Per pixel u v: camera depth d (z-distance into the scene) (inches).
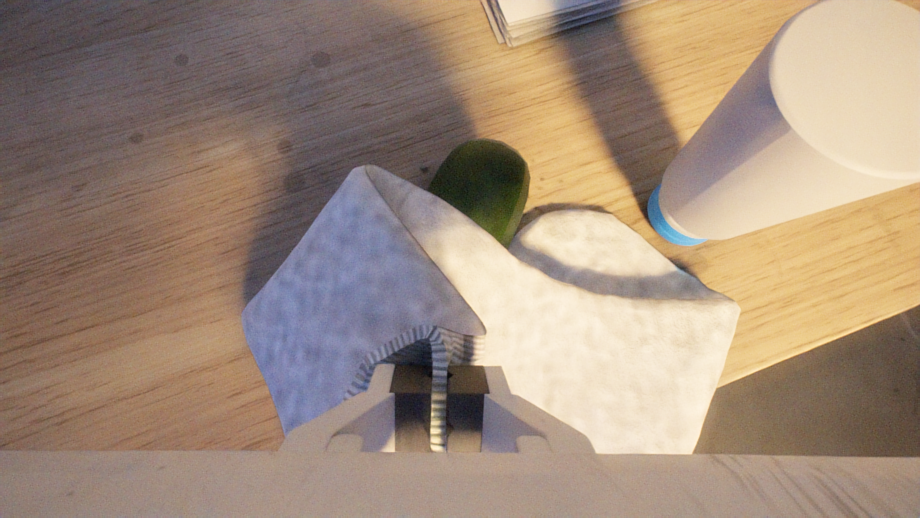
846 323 8.34
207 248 8.41
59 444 7.50
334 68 9.47
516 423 3.18
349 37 9.67
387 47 9.63
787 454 41.04
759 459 2.30
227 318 8.09
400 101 9.30
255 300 7.34
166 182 8.72
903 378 43.04
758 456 2.33
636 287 8.10
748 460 2.28
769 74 4.68
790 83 4.60
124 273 8.25
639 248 8.30
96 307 8.08
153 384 7.77
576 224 8.38
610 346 7.21
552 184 8.91
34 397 7.68
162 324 8.03
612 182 8.95
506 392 3.57
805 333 8.27
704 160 6.11
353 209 6.61
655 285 8.12
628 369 7.14
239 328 8.05
